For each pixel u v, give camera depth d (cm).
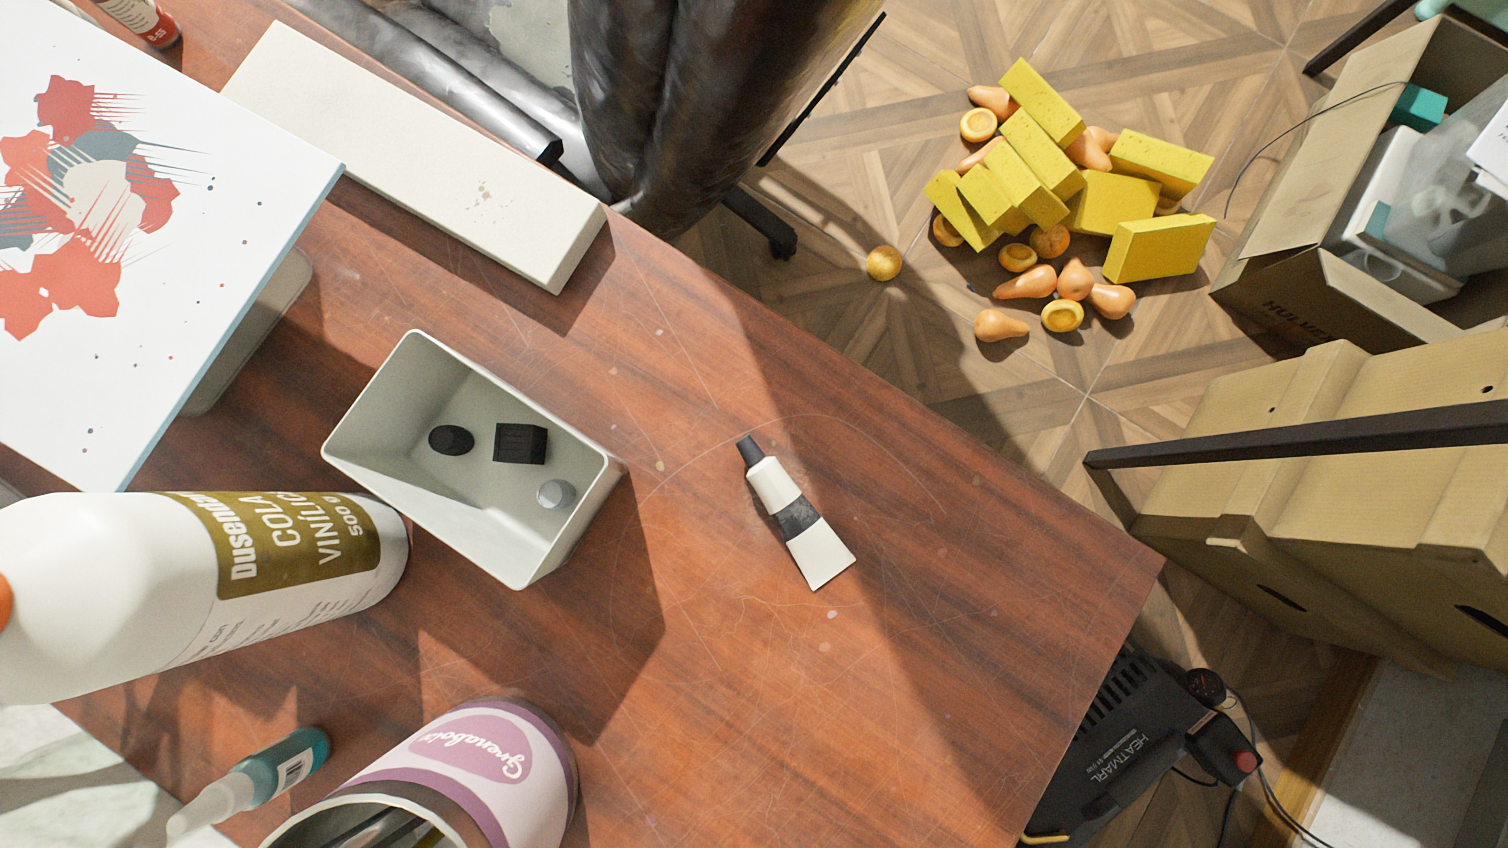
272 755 28.7
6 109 27.5
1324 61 121.6
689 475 34.0
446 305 35.2
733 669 32.6
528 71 75.1
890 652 32.8
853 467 34.1
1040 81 105.3
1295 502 85.5
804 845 31.4
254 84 34.8
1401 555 68.8
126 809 29.9
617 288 35.4
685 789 31.8
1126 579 33.4
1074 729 32.3
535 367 34.8
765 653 32.7
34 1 28.2
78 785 29.6
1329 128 107.8
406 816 21.8
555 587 33.1
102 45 27.9
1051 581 33.3
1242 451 77.3
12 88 27.6
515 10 75.0
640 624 32.9
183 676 32.3
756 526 33.6
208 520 21.8
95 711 32.1
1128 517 113.1
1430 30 101.1
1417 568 69.2
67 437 25.5
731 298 35.4
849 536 33.6
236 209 26.9
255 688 32.3
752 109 33.4
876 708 32.4
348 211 36.0
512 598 33.0
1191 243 111.6
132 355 26.0
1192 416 115.3
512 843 23.5
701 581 33.2
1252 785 106.9
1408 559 68.6
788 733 32.2
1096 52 126.2
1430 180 103.1
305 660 32.5
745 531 33.6
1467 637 75.7
